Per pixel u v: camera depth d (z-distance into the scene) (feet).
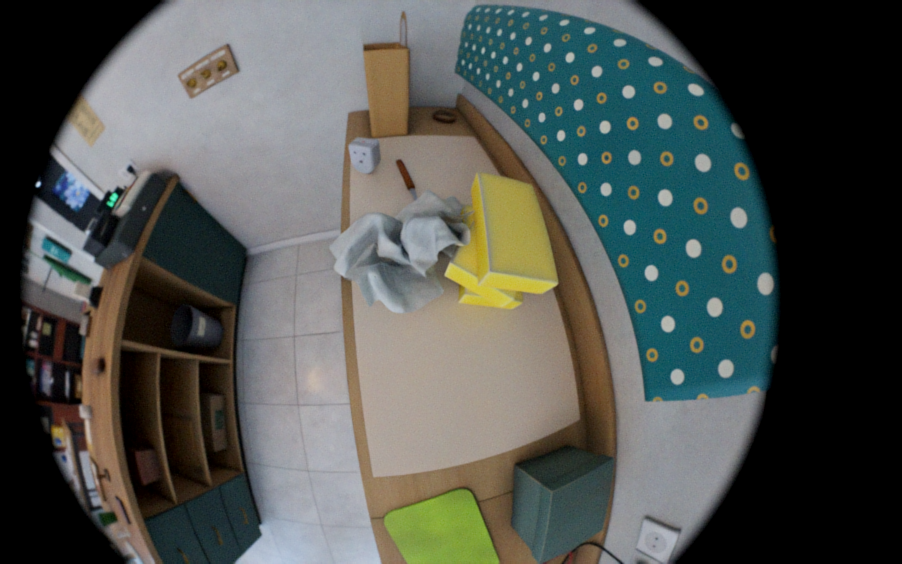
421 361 1.109
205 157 2.005
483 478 0.875
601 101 0.281
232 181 2.644
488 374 1.077
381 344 1.141
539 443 0.923
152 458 1.160
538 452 0.904
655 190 0.246
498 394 1.038
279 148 2.408
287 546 2.346
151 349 1.683
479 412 1.009
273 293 4.414
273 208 3.551
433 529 0.755
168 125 1.206
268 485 2.949
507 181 0.984
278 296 4.388
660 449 0.374
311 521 2.707
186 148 1.693
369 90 1.308
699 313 0.173
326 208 3.913
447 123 1.955
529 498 0.663
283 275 4.562
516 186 0.972
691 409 0.275
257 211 3.493
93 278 2.588
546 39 0.299
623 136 0.275
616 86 0.204
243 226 3.756
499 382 1.060
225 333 3.724
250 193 3.029
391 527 0.764
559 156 0.557
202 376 3.372
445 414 1.012
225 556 1.080
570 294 1.138
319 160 2.822
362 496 3.005
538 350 1.112
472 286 1.039
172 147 1.534
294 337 4.088
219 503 1.755
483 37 0.580
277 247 4.712
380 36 1.203
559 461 0.751
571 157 0.503
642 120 0.192
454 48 1.360
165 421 2.078
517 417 0.986
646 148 0.223
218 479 2.168
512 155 1.423
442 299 1.224
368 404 1.033
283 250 4.796
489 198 0.930
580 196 0.525
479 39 0.617
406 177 1.519
